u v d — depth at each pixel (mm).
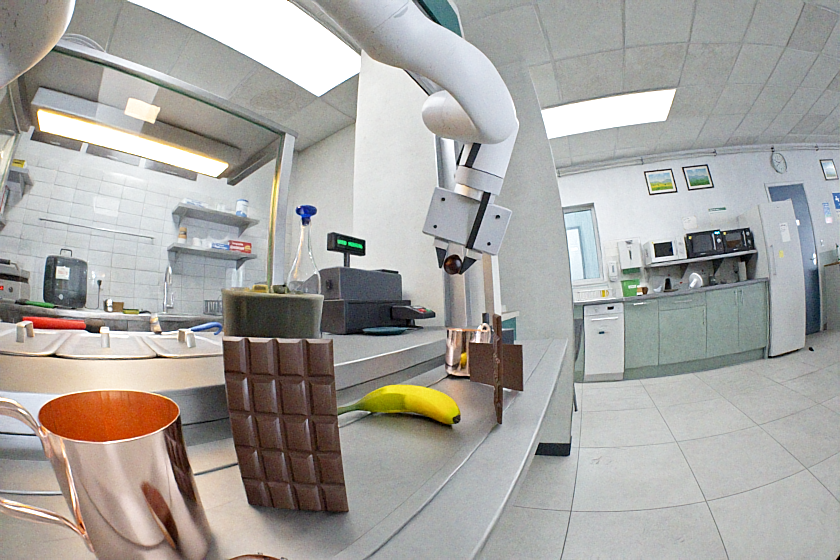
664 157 2778
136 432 107
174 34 1127
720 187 2305
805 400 524
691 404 1421
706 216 2433
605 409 1883
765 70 851
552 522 812
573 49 1566
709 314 1981
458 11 1374
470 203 447
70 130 254
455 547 108
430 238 1170
